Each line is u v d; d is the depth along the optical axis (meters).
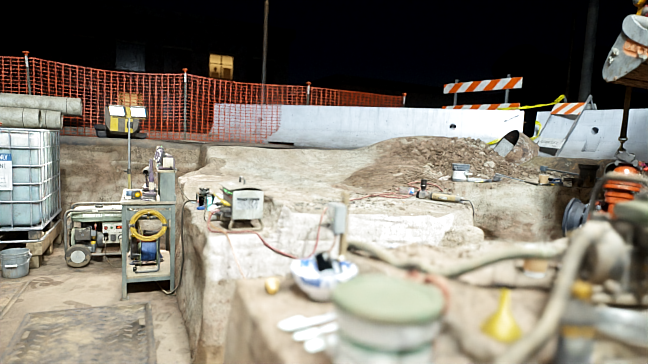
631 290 1.389
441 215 2.967
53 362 2.527
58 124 6.172
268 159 5.278
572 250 1.196
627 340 1.014
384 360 0.863
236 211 2.545
